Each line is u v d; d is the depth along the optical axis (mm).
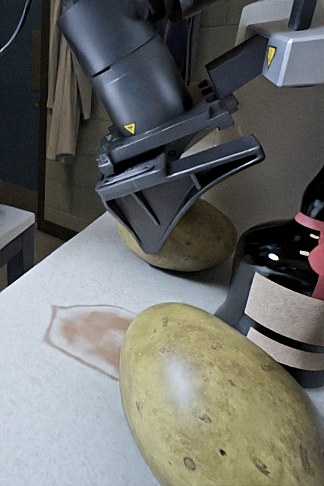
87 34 205
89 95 1537
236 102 193
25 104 1995
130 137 230
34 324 225
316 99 229
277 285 166
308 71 157
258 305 178
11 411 168
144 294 252
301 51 154
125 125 228
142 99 210
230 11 1130
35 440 155
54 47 1479
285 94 240
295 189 252
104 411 167
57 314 233
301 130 238
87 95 1530
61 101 1559
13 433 158
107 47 203
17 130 2104
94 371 189
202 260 249
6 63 2014
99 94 231
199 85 241
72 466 144
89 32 203
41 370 190
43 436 156
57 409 168
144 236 251
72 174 1810
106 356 198
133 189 213
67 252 312
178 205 224
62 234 1982
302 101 234
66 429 159
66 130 1540
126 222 245
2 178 2341
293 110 238
